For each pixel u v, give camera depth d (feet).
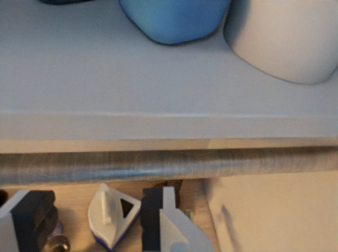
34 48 0.543
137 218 1.942
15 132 0.437
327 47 0.587
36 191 0.326
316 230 1.015
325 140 0.973
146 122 0.478
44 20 0.638
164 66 0.592
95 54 0.572
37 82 0.468
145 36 0.681
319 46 0.583
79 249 1.723
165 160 0.660
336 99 0.635
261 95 0.583
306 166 0.777
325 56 0.604
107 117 0.452
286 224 1.189
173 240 0.261
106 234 1.653
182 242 0.228
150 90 0.516
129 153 0.652
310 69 0.625
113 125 0.468
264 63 0.649
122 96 0.486
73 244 1.738
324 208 0.977
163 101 0.499
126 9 0.649
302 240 1.089
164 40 0.613
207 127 0.521
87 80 0.500
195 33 0.634
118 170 0.625
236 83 0.599
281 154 0.756
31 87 0.455
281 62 0.626
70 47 0.573
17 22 0.605
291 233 1.156
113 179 0.631
